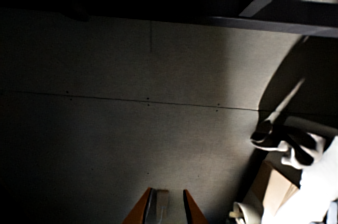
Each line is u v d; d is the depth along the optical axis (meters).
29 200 0.637
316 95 0.381
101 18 0.304
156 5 0.201
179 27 0.310
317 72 0.352
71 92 0.386
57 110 0.413
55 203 0.646
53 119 0.428
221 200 0.619
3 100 0.400
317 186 0.284
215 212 0.666
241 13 0.197
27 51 0.337
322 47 0.325
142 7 0.202
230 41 0.322
